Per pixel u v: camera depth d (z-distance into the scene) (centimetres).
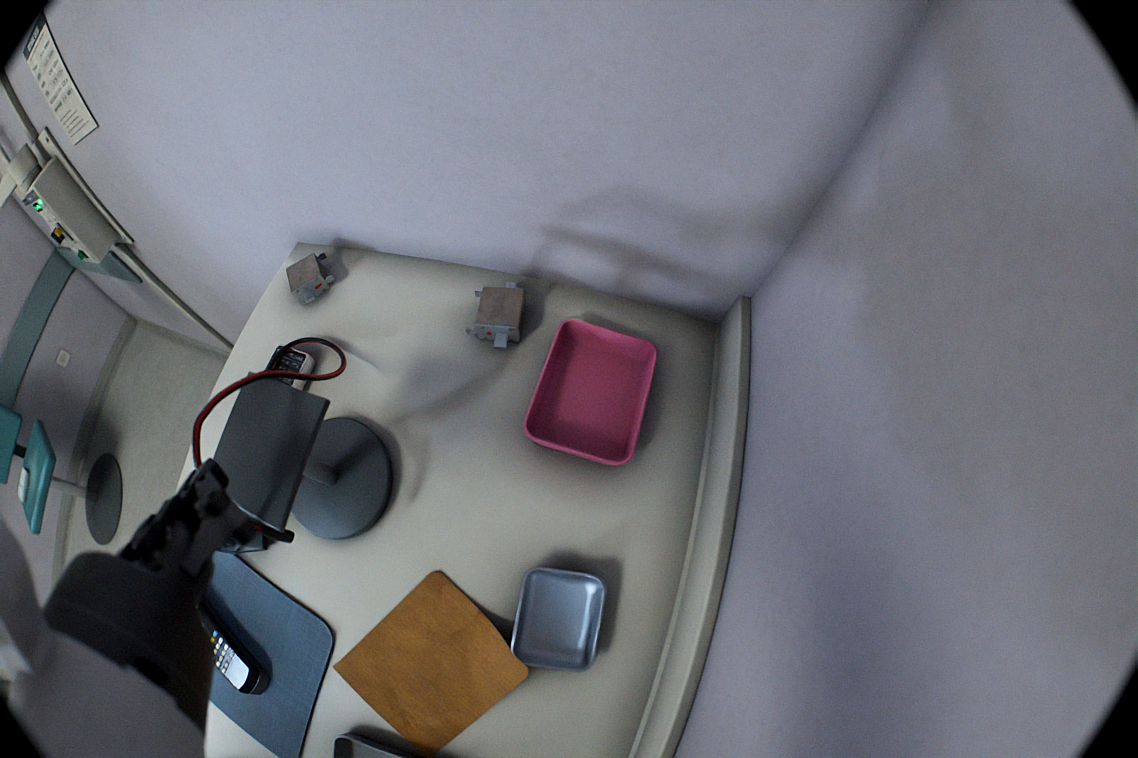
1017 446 6.7
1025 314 6.8
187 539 9.9
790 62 16.0
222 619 26.6
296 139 29.5
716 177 26.5
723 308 40.7
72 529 89.5
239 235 47.5
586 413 38.2
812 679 13.0
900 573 10.8
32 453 57.3
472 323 42.1
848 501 16.1
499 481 35.6
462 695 27.3
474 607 30.7
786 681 14.7
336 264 45.3
